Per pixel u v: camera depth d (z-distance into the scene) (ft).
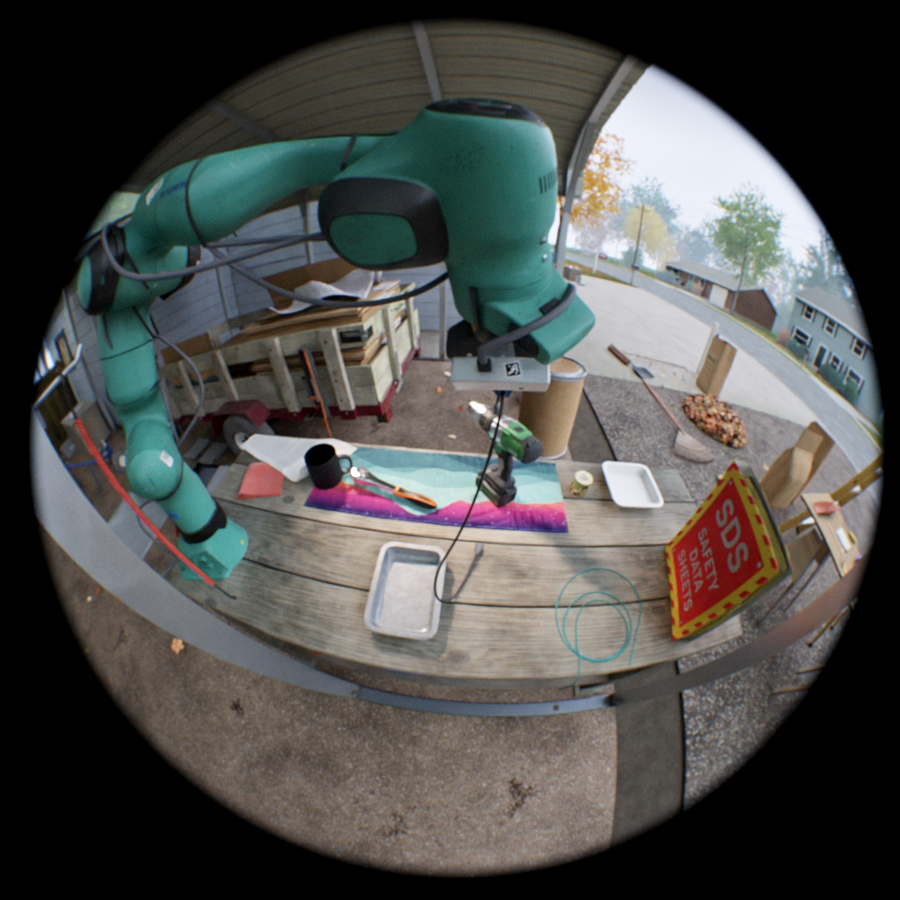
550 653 1.489
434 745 2.621
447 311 12.884
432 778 2.215
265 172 0.545
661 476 2.679
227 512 2.137
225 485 2.370
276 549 1.943
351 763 2.257
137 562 0.620
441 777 2.234
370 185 0.431
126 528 4.277
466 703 3.110
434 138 0.331
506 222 0.469
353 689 2.893
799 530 4.573
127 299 0.586
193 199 0.426
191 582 1.568
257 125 3.285
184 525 1.390
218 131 2.778
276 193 0.655
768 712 1.626
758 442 8.165
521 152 0.335
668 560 1.906
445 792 2.044
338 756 2.306
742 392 11.861
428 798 1.953
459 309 0.794
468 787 2.113
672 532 2.142
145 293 0.669
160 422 1.171
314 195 7.074
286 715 2.622
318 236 0.653
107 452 5.270
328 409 5.646
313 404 5.615
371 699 3.058
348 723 2.741
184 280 0.872
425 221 0.482
